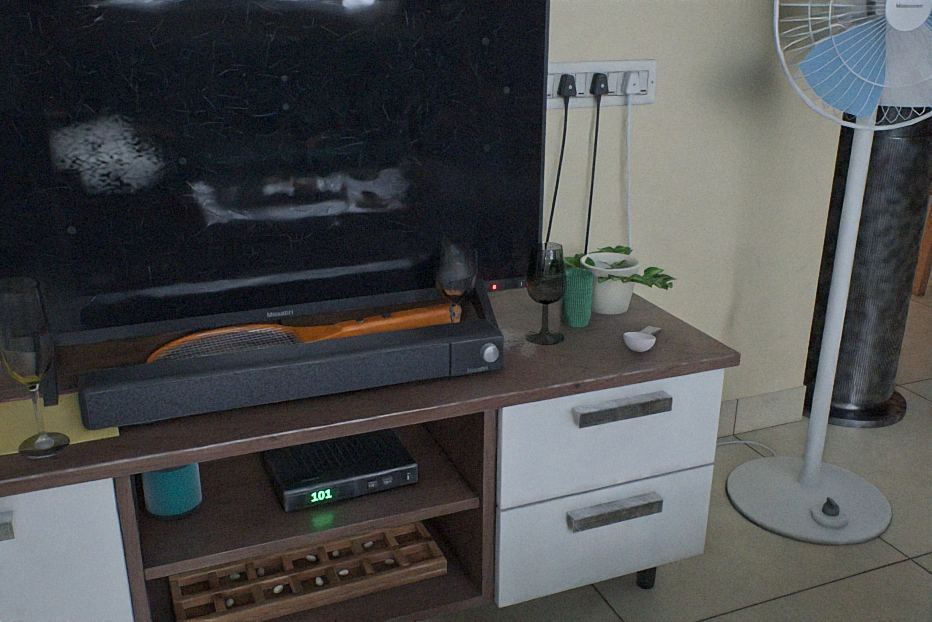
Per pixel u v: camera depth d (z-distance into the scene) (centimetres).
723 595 159.7
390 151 136.7
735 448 210.1
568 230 180.8
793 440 213.9
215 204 129.3
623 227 185.6
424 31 132.7
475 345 129.2
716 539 175.7
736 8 178.9
